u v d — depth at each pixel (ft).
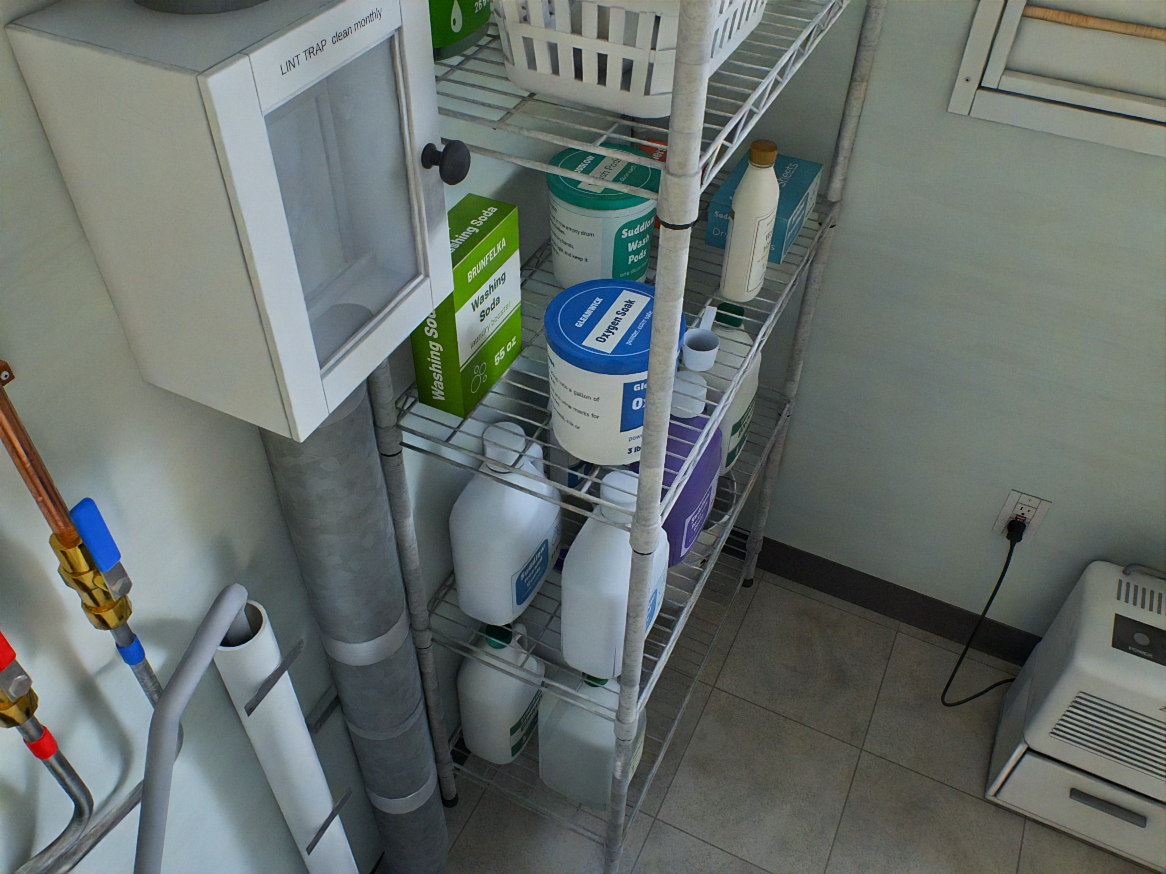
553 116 4.277
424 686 4.912
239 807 3.727
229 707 3.435
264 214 1.982
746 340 4.892
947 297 5.128
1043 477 5.573
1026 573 6.082
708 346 3.926
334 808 3.943
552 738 4.966
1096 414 5.171
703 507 4.797
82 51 1.830
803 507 6.594
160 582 2.873
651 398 2.896
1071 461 5.423
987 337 5.171
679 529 4.625
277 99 1.909
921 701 6.391
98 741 2.851
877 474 6.115
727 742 6.163
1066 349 5.013
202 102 1.777
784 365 5.899
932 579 6.479
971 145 4.577
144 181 1.995
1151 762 5.016
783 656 6.625
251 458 3.082
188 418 2.753
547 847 5.672
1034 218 4.661
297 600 3.622
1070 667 4.931
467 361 3.526
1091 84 4.168
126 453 2.577
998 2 4.044
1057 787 5.495
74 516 2.155
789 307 5.616
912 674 6.536
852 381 5.748
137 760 3.050
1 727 2.488
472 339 3.505
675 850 5.669
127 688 2.893
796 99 4.816
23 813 2.662
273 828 4.041
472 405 3.689
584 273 4.128
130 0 1.987
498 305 3.612
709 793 5.920
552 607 5.339
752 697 6.396
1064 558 5.874
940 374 5.446
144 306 2.297
